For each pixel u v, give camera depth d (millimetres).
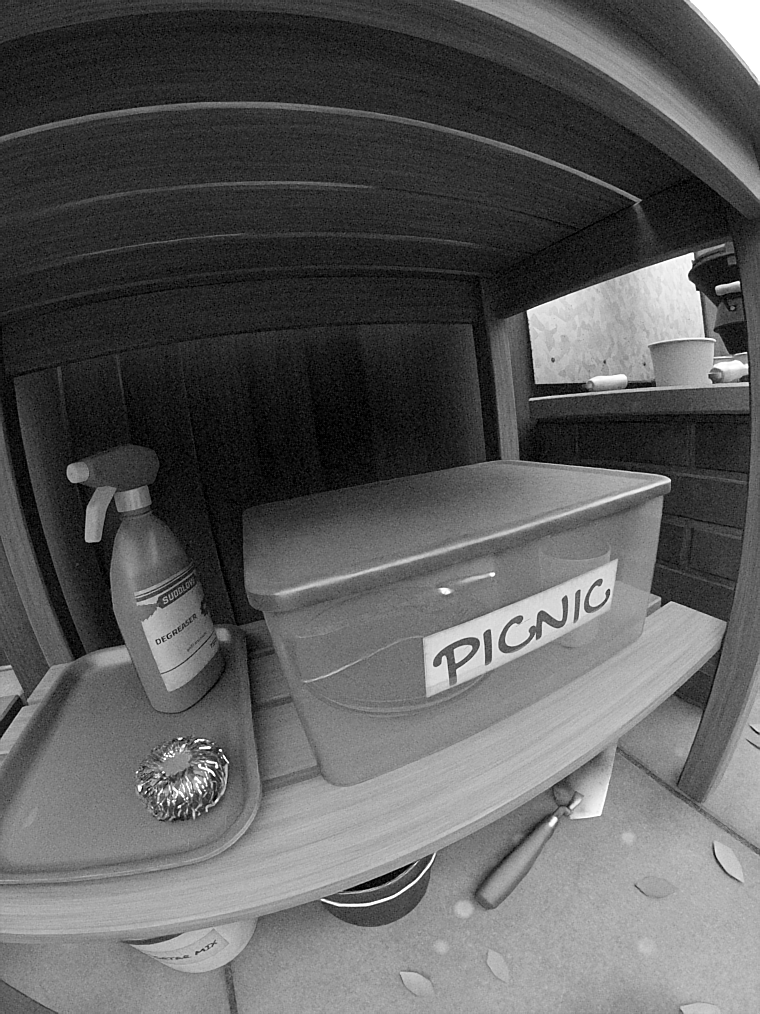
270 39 117
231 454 562
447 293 557
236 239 338
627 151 219
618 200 302
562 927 240
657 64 109
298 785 239
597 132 201
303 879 167
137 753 263
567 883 285
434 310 554
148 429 511
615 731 243
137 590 290
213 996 190
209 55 118
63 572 489
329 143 217
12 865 136
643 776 389
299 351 569
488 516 274
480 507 303
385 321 534
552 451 701
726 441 386
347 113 191
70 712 310
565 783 403
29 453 444
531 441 771
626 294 795
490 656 253
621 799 367
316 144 216
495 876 292
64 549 484
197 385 529
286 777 253
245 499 580
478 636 243
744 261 214
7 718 399
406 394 649
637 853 292
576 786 393
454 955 235
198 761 225
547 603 263
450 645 235
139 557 296
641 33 101
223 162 215
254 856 182
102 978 178
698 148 131
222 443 555
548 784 221
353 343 598
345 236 378
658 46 106
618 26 96
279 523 341
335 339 590
